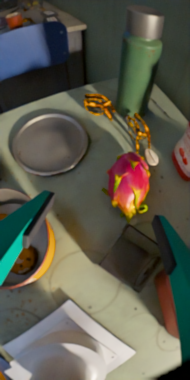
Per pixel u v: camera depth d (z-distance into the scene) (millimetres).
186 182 382
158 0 322
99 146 439
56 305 301
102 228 360
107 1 516
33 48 696
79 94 519
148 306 282
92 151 435
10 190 334
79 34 820
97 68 900
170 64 437
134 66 332
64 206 385
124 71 361
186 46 344
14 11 1003
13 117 501
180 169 376
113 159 422
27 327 281
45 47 705
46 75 982
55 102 512
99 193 391
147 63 316
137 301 290
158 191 381
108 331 263
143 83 361
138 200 320
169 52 414
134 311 281
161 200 372
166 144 428
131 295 297
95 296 304
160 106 483
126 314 281
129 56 320
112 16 551
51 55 741
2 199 371
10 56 695
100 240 350
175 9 296
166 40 397
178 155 371
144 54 299
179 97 468
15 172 428
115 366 218
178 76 431
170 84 479
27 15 910
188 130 316
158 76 514
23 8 1003
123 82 386
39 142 449
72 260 338
